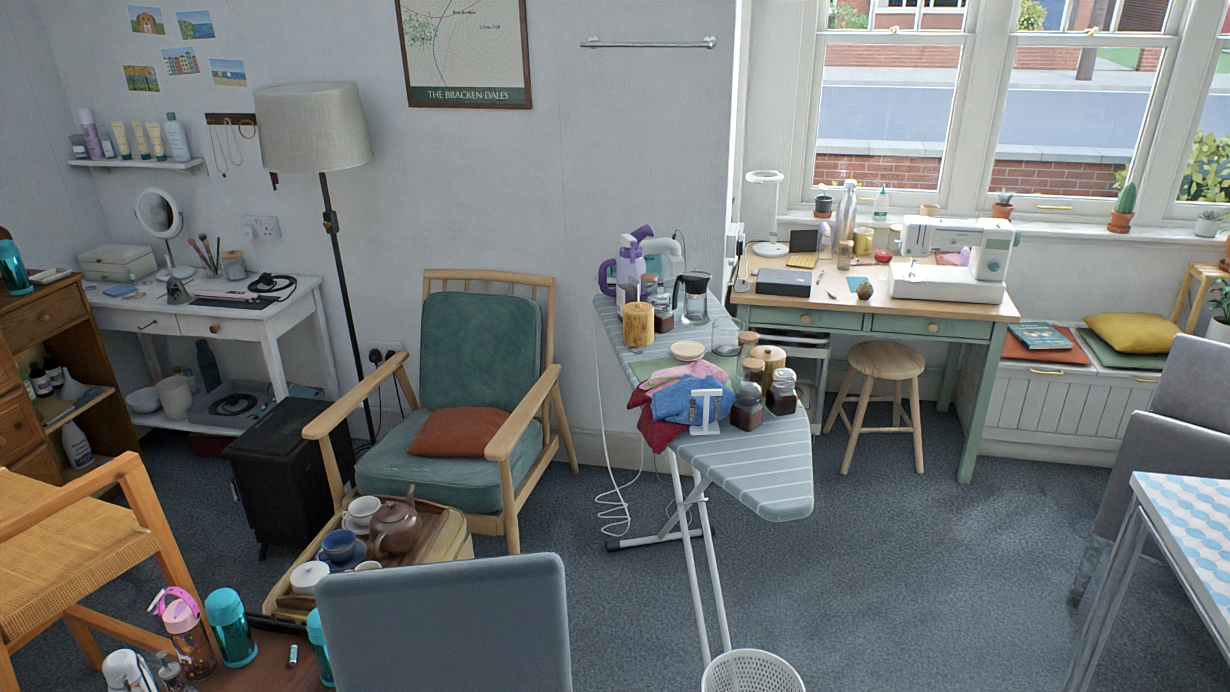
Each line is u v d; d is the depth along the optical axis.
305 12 2.575
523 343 2.730
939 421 3.416
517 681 1.346
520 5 2.398
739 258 2.726
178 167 2.826
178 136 2.804
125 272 2.973
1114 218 3.063
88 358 2.869
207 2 2.631
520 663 1.331
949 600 2.462
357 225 2.907
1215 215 2.968
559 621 1.312
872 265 3.088
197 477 3.129
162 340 3.383
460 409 2.667
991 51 2.981
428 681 1.320
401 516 2.036
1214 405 2.437
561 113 2.549
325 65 2.645
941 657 2.260
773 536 2.754
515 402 2.762
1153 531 1.483
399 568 1.266
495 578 1.260
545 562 1.273
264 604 1.934
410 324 3.062
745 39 2.913
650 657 2.282
